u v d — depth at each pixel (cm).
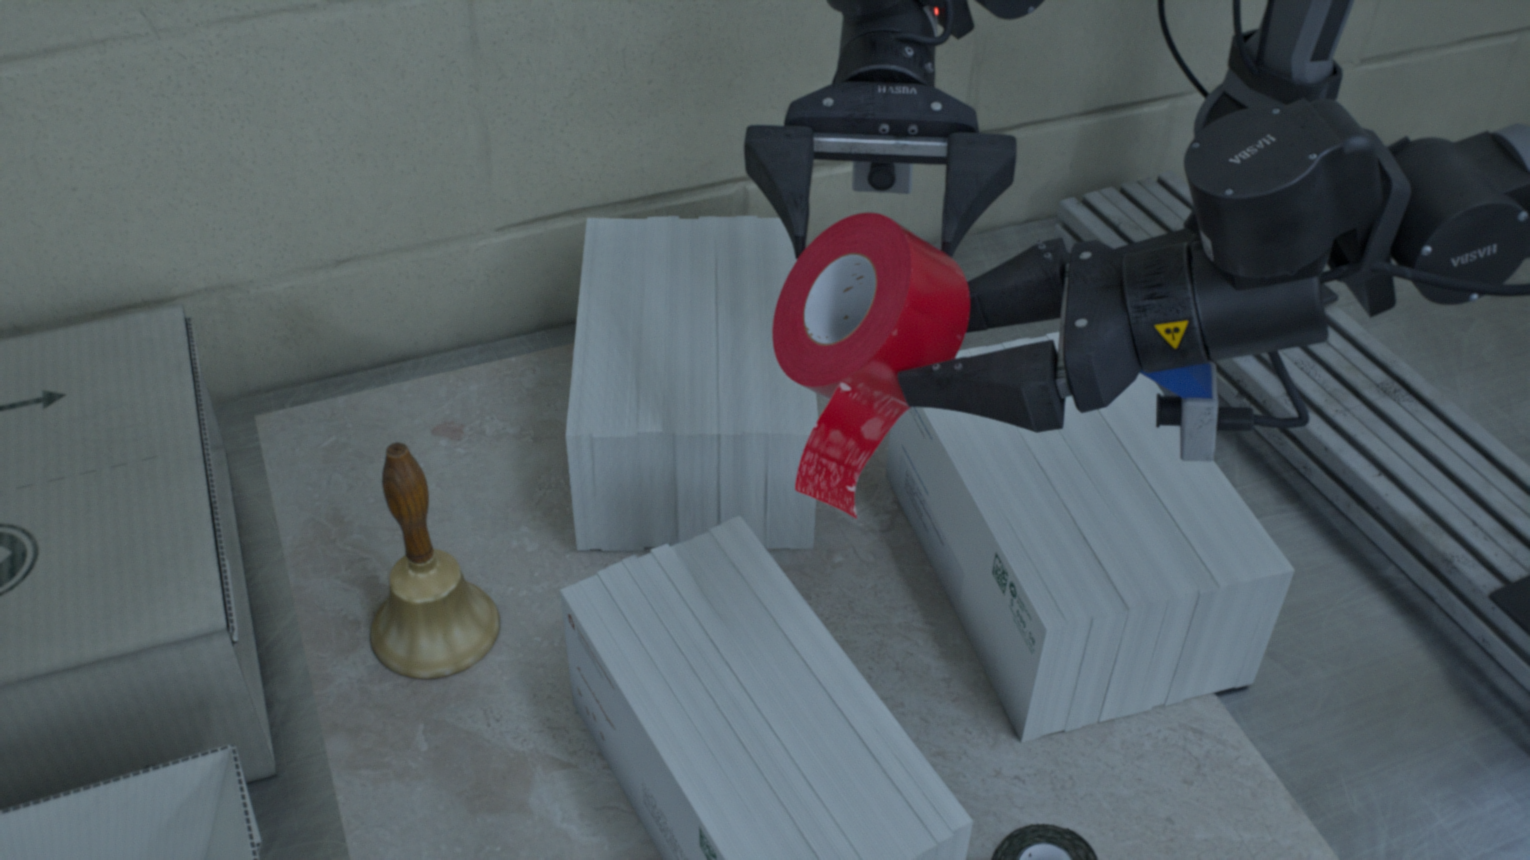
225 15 95.8
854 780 76.0
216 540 85.5
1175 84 130.5
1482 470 103.8
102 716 80.0
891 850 73.0
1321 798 88.2
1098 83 127.2
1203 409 70.8
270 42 98.1
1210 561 87.6
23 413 91.8
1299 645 97.0
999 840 85.6
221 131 100.7
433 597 91.6
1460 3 137.4
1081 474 93.0
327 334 114.3
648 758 79.5
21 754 79.7
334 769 88.3
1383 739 91.5
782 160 80.8
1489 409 114.9
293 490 105.7
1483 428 107.1
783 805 74.6
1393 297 67.2
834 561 101.6
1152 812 87.2
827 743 77.7
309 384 114.5
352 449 108.9
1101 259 71.9
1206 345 69.3
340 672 93.7
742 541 88.1
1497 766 90.0
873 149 83.0
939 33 117.8
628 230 111.8
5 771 80.1
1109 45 125.0
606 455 95.9
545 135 110.4
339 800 86.7
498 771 88.5
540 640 96.0
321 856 84.2
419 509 87.8
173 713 81.8
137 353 96.3
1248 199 61.1
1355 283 65.7
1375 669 95.6
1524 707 93.4
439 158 108.3
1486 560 97.7
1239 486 108.0
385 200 108.9
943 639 96.7
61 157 97.5
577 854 84.5
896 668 94.9
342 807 86.4
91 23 92.8
